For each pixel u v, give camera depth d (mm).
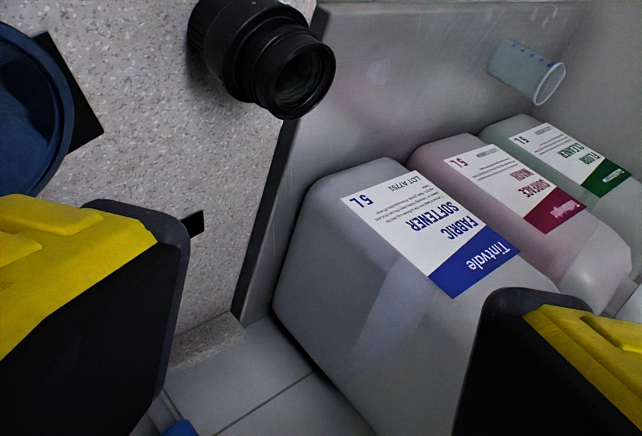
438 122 641
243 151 431
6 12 258
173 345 499
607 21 763
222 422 503
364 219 478
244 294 565
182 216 424
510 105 769
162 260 55
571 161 704
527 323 59
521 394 53
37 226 51
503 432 55
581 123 811
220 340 517
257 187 469
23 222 51
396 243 463
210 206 440
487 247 493
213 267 491
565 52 810
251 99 312
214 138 400
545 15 680
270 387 546
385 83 517
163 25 319
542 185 627
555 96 831
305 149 487
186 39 336
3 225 51
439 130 655
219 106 386
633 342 54
